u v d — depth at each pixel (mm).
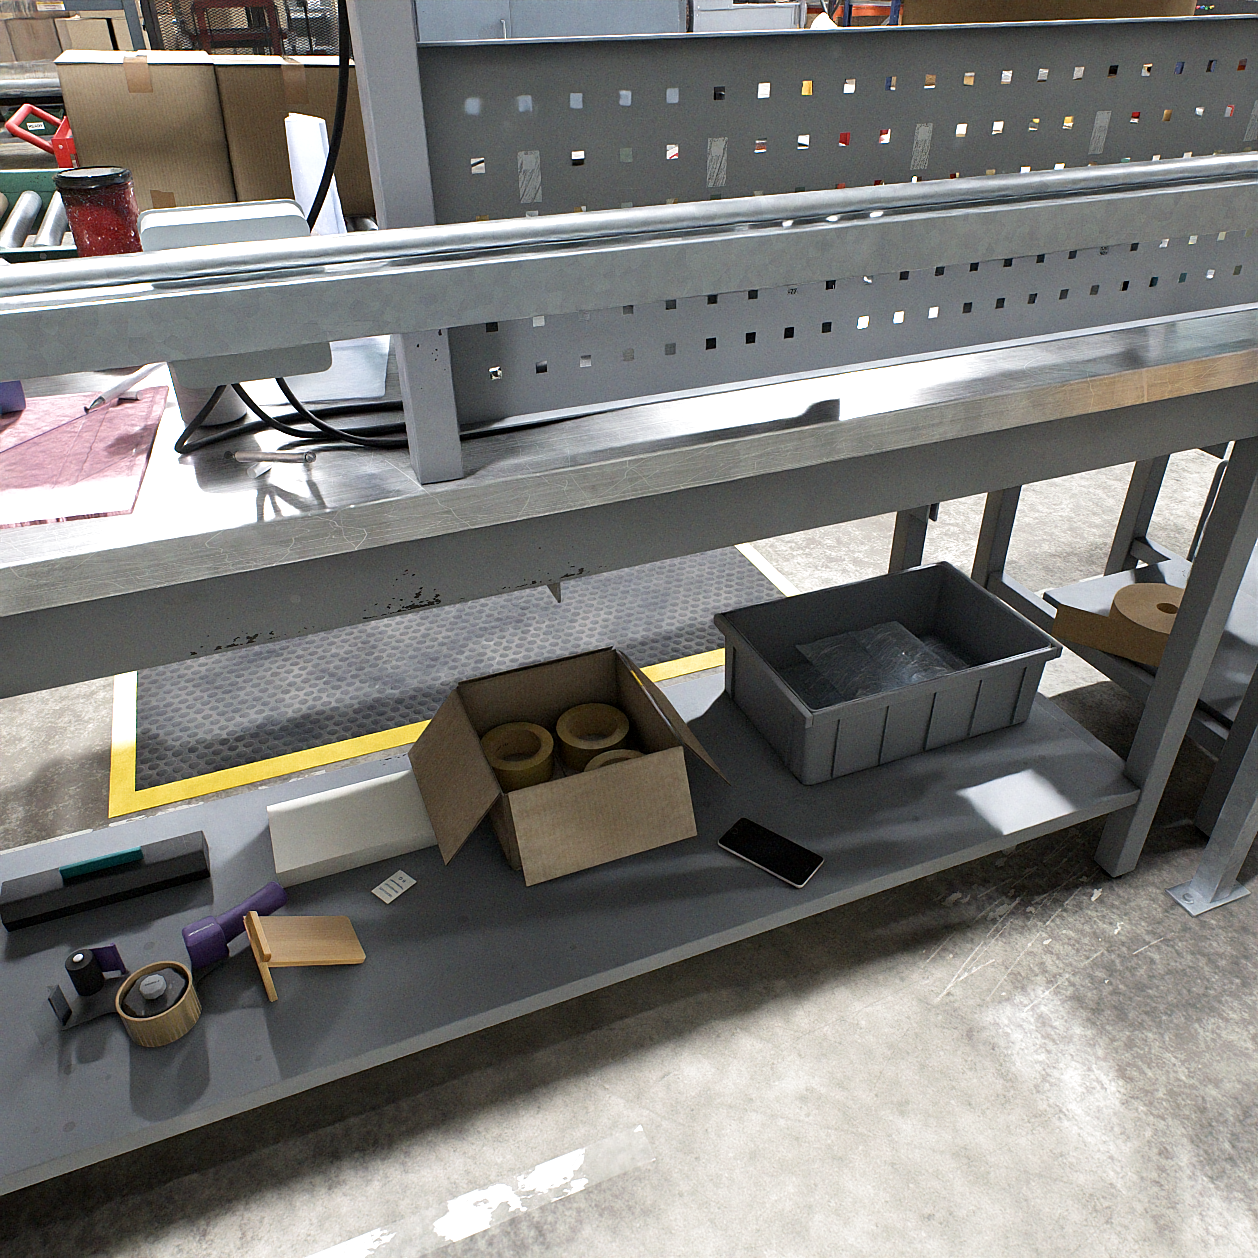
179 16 4410
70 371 600
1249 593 2193
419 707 2014
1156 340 1083
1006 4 1017
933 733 1573
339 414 925
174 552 734
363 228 2353
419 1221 1195
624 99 4861
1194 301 1053
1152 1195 1212
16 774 1871
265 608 843
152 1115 1098
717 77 754
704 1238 1176
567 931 1303
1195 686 1420
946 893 1610
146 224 622
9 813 1784
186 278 613
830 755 1505
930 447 1030
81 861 1335
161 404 939
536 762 1496
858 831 1448
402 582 879
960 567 2480
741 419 905
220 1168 1250
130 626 807
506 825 1345
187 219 629
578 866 1353
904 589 1787
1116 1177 1231
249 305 619
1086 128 897
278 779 1852
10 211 2616
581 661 1579
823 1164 1247
